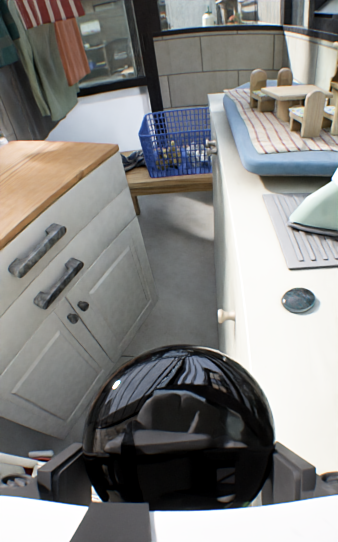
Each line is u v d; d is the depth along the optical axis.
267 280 0.299
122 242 0.937
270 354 0.243
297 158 0.381
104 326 1.000
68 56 0.986
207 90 1.407
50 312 0.728
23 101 1.052
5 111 1.088
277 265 0.311
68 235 0.709
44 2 0.643
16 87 0.992
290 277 0.297
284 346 0.246
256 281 0.300
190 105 1.485
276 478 0.084
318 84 0.878
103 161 0.735
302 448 0.184
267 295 0.286
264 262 0.317
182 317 1.263
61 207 0.657
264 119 0.495
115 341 1.103
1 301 0.573
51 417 0.851
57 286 0.677
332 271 0.294
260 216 0.371
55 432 0.882
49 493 0.068
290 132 0.445
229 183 0.434
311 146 0.402
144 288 1.192
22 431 0.974
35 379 0.733
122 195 0.860
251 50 1.206
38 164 0.762
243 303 0.286
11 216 0.585
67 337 0.829
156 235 1.655
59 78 1.166
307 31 0.841
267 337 0.255
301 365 0.231
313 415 0.200
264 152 0.398
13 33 0.737
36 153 0.832
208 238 1.582
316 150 0.394
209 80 1.361
